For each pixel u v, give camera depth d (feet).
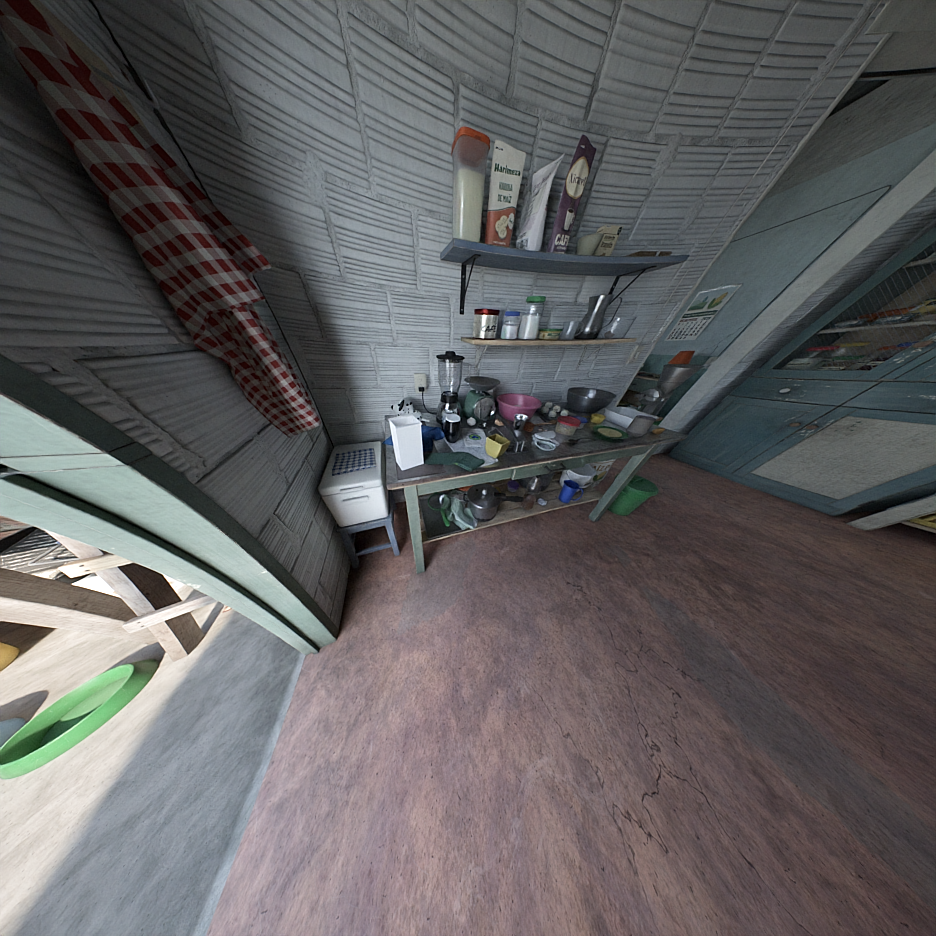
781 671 3.697
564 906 2.345
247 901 2.350
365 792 2.565
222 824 2.551
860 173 6.930
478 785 2.598
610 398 4.445
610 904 2.383
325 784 2.604
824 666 3.853
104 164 1.536
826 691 3.641
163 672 3.305
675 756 2.924
